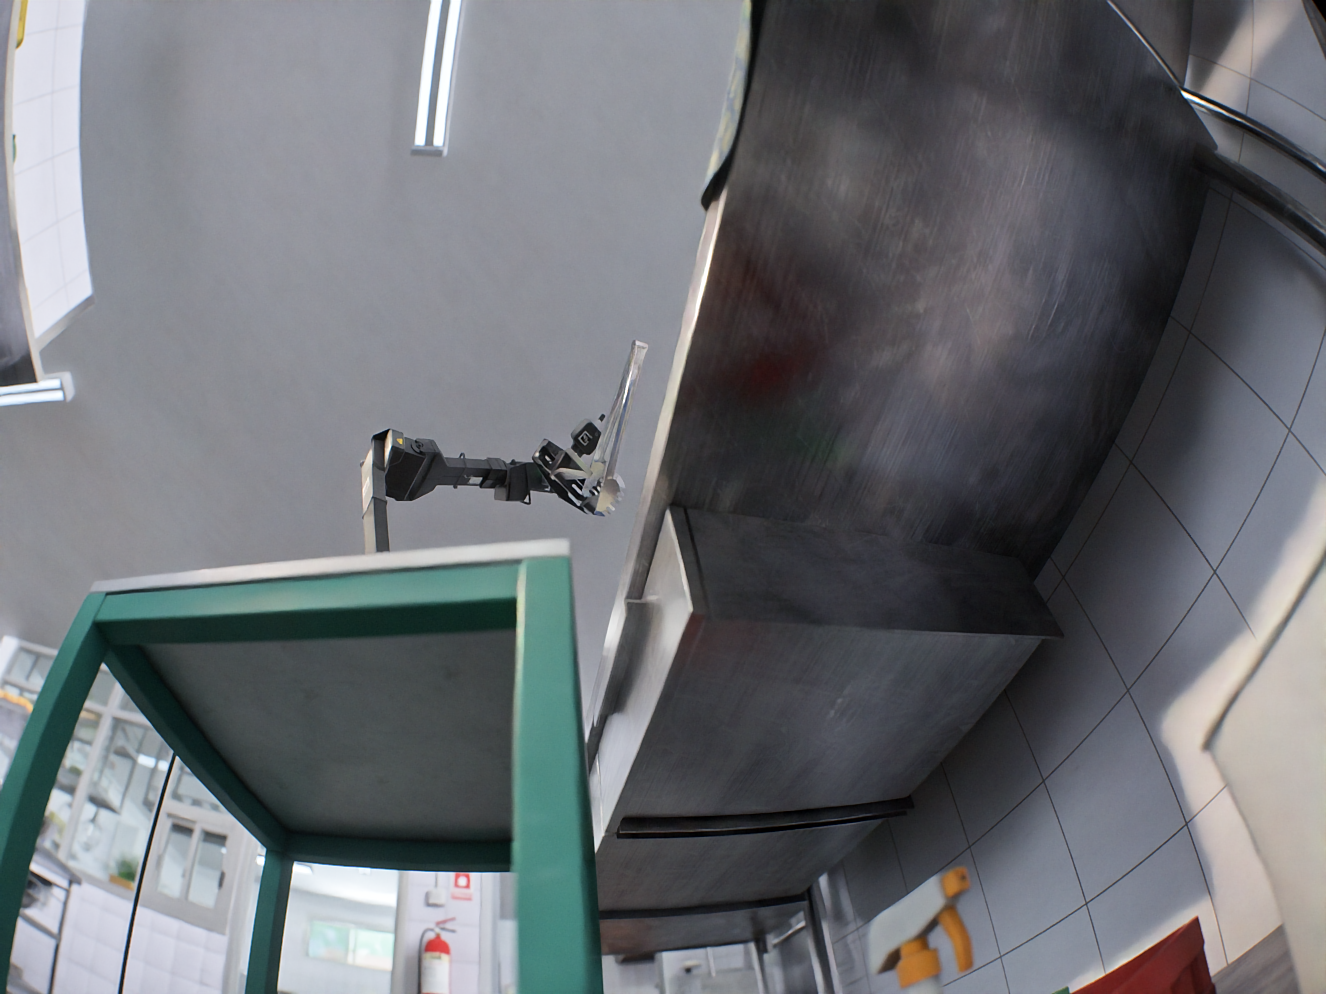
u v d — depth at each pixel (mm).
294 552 2687
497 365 2179
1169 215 340
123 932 2070
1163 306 418
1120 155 315
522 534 2720
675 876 949
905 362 496
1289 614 95
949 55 299
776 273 442
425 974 2402
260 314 1909
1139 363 474
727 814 790
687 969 2736
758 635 536
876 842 1058
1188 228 341
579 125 1617
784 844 901
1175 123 261
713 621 498
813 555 583
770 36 312
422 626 394
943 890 303
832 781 760
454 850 693
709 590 519
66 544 2480
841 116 351
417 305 1988
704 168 1728
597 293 2021
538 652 347
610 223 1852
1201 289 364
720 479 577
